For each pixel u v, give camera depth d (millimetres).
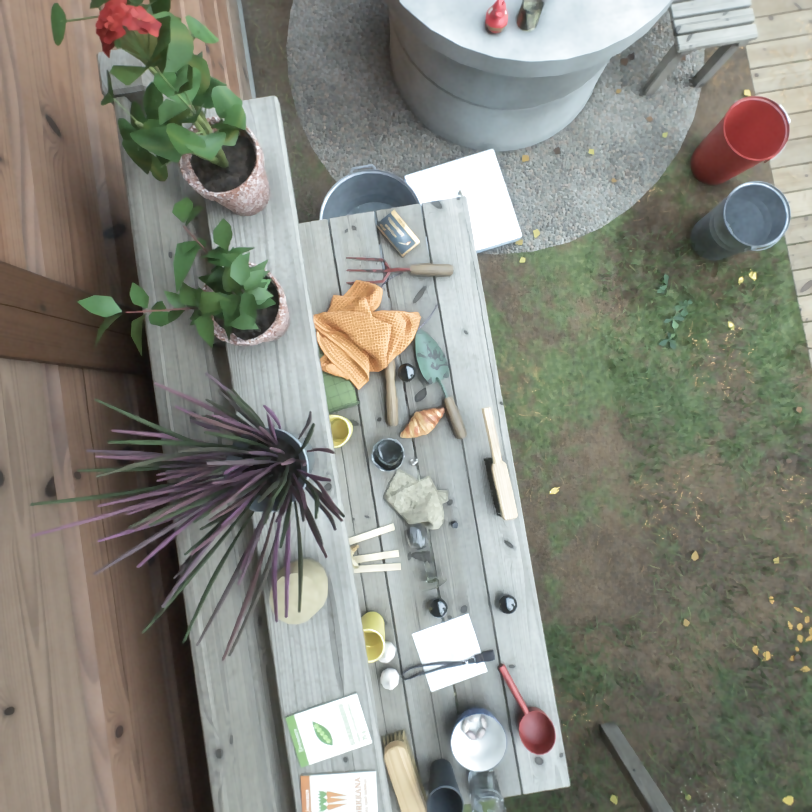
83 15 795
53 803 491
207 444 472
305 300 650
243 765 563
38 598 514
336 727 621
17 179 600
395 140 2033
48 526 544
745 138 1947
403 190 1832
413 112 2039
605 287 1992
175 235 619
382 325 1076
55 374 598
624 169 2027
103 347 671
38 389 563
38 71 658
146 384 800
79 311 633
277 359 647
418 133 2034
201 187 578
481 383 1148
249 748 586
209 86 499
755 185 1782
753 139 1920
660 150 2031
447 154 2030
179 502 440
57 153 669
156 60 352
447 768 1071
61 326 594
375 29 2056
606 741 1868
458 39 1406
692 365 1961
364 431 1143
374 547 1130
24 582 500
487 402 1146
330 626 630
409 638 1120
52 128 667
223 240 454
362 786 617
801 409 1973
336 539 635
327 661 628
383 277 1159
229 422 457
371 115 2038
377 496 1135
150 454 450
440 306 1157
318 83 2046
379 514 1133
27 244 597
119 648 627
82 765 536
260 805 590
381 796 620
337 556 634
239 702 580
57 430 590
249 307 395
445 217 1167
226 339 550
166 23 335
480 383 1148
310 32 2056
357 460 1140
